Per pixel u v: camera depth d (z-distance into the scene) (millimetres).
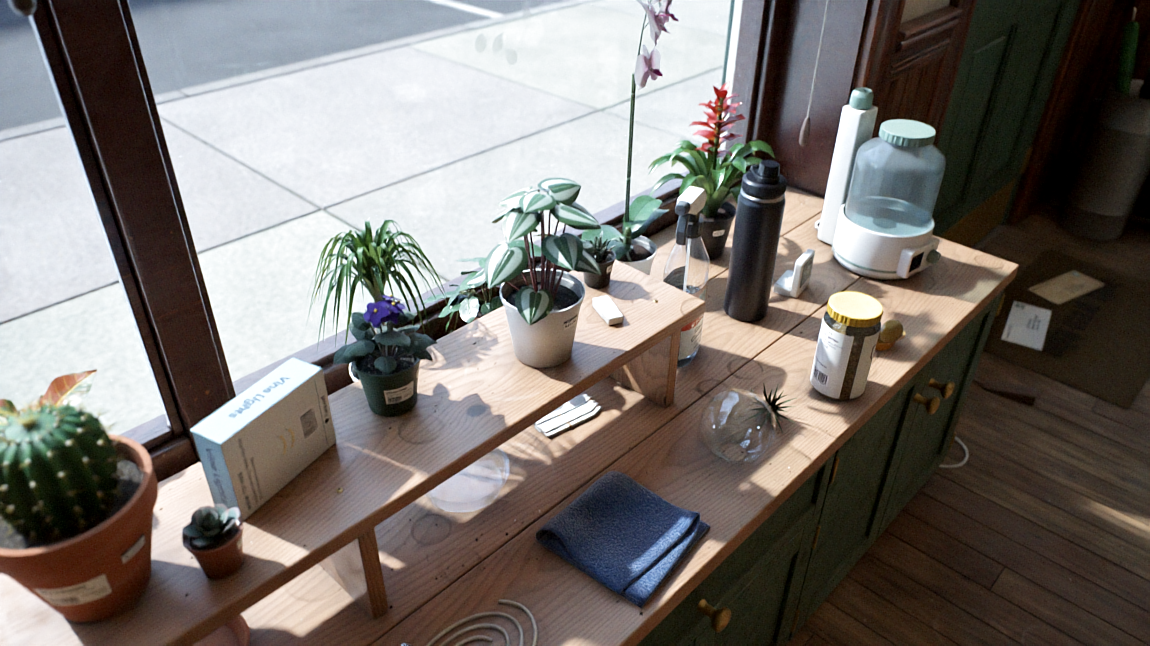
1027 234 2930
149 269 926
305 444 845
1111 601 1634
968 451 1990
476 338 1055
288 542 775
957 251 1596
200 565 730
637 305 1124
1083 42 2736
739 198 1293
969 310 1421
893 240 1447
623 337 1061
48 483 617
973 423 2076
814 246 1606
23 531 642
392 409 917
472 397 956
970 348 1619
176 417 1045
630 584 925
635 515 1009
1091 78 2956
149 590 729
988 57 2191
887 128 1416
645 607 911
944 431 1754
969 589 1654
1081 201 2875
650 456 1111
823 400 1214
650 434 1150
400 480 844
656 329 1076
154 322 957
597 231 1338
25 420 622
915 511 1827
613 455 1112
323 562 937
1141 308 2510
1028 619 1597
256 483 796
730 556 1045
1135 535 1776
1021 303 2523
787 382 1248
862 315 1138
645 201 1416
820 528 1307
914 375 1355
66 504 632
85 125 836
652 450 1121
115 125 841
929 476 1791
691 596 1023
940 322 1389
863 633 1567
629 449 1123
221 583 736
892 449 1469
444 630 879
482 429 910
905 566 1700
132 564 684
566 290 1010
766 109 1770
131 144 859
